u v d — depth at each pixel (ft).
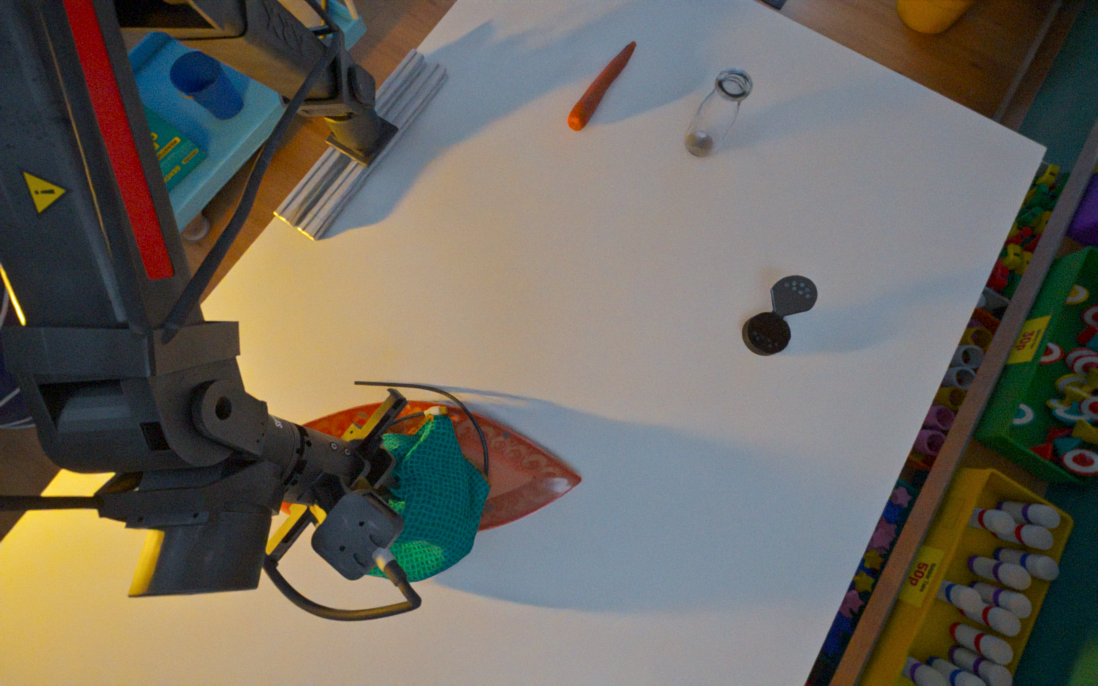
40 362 0.622
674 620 1.589
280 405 1.739
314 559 1.623
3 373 3.449
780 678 1.553
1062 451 2.029
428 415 1.637
